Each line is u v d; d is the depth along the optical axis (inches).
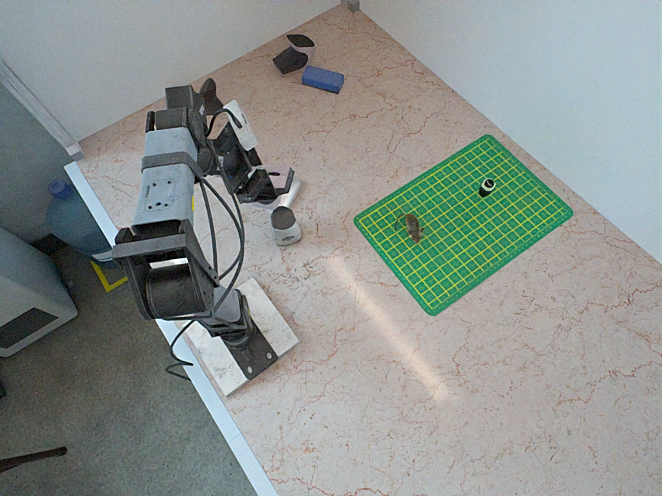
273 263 38.02
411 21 45.52
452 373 33.84
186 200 20.58
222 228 39.58
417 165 42.16
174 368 66.59
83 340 68.68
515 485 30.60
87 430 63.13
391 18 47.88
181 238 18.22
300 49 44.81
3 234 62.13
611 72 31.46
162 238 18.24
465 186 40.93
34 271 63.87
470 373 33.82
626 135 33.25
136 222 19.15
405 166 42.14
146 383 65.73
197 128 24.62
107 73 40.59
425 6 42.67
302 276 37.46
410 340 34.97
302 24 50.78
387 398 33.13
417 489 30.57
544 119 38.62
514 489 30.50
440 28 42.68
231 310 27.18
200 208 40.51
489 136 43.35
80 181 42.13
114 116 44.43
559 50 33.75
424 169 41.95
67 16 35.06
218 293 23.87
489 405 32.82
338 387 33.53
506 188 40.76
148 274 19.98
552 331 35.11
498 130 43.78
